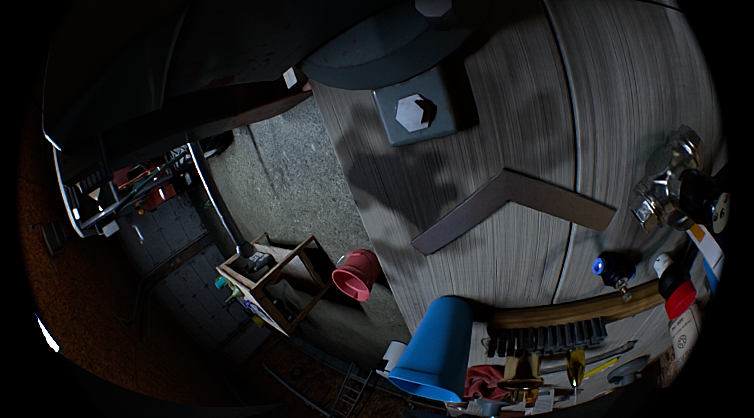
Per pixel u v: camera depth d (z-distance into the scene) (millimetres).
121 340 726
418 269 192
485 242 146
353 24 91
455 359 120
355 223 1358
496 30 82
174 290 3181
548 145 96
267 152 1489
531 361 146
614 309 78
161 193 1783
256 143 1515
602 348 108
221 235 3558
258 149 1535
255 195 1895
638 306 59
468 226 142
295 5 56
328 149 1188
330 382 3484
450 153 131
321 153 1227
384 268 215
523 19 71
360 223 1336
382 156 156
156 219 3158
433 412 2293
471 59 98
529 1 63
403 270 202
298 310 3114
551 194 102
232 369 3712
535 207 111
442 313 167
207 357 3271
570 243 110
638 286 71
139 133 77
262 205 1906
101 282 986
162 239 3219
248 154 1646
